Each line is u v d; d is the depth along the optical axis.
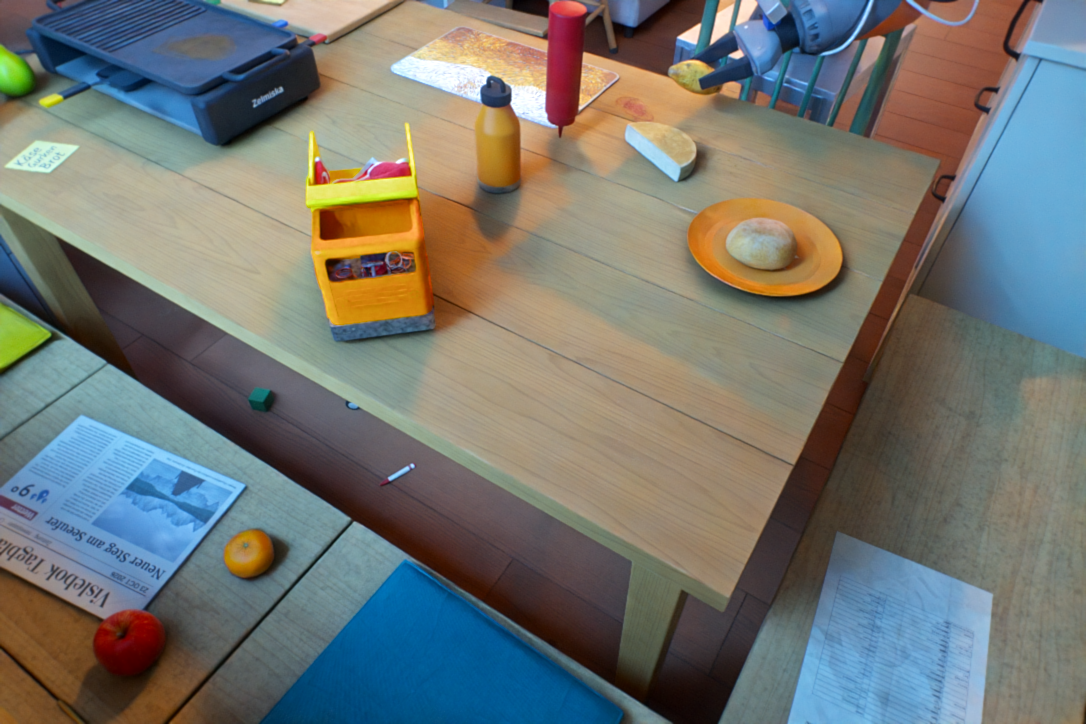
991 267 1.422
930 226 2.302
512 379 0.856
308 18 1.452
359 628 0.911
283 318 0.916
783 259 0.968
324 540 1.030
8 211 1.339
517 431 0.806
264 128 1.213
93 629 0.940
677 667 1.373
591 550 1.531
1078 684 0.918
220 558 1.009
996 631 0.962
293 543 1.026
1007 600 0.991
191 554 1.012
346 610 0.963
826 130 1.244
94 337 1.608
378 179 0.902
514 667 0.879
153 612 0.956
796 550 1.036
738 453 0.792
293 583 0.991
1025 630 0.964
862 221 1.075
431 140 1.199
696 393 0.848
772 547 1.544
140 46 1.194
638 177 1.139
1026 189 1.300
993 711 0.895
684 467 0.779
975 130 2.454
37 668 0.906
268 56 1.180
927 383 1.250
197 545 1.018
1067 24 1.195
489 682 0.865
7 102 1.252
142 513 1.046
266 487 1.086
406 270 0.865
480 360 0.876
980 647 0.947
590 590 1.472
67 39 1.193
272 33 1.235
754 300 0.956
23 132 1.190
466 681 0.865
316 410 1.764
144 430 1.151
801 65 1.589
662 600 0.874
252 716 0.874
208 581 0.986
